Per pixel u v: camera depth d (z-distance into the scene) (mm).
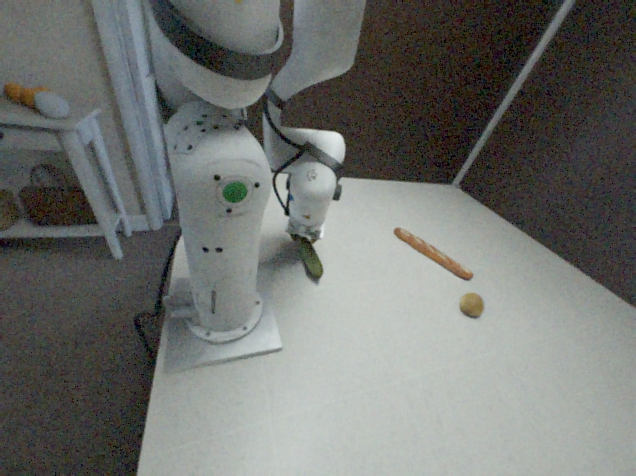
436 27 767
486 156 1111
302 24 277
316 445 314
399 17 721
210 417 314
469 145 1125
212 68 171
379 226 781
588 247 811
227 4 154
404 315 515
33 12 978
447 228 871
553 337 557
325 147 397
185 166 208
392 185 1086
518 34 858
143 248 1585
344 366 402
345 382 383
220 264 288
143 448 279
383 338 460
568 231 856
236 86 187
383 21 716
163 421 301
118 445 864
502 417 392
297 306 475
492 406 402
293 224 484
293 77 313
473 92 954
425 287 598
